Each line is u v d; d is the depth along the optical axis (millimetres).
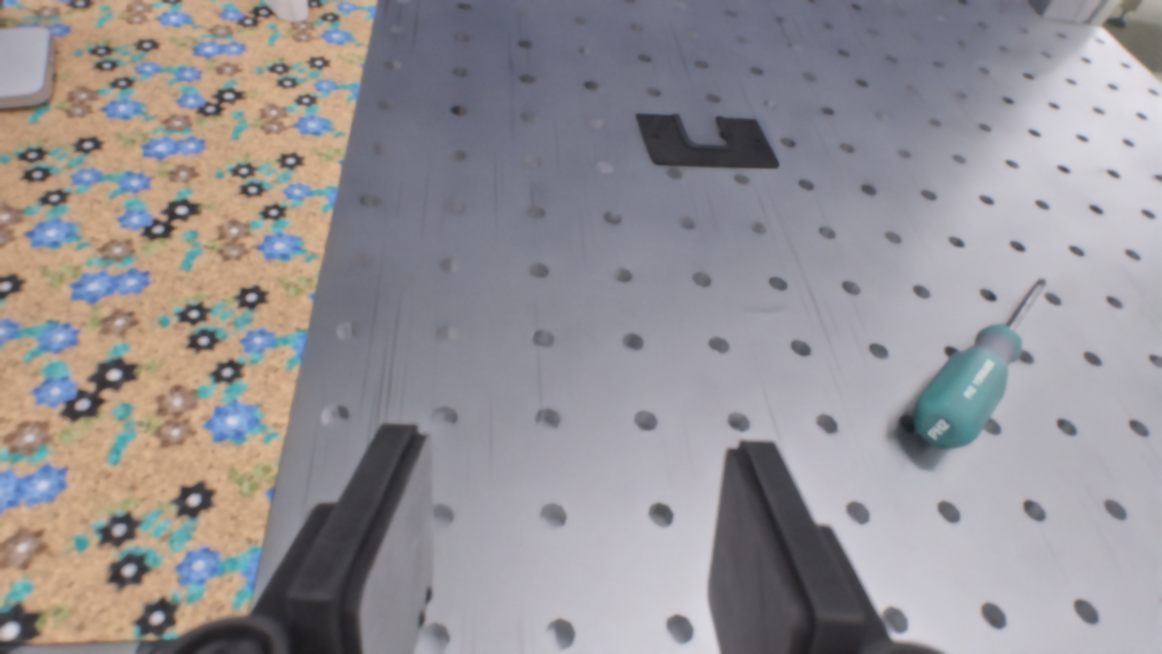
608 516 329
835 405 395
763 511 93
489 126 506
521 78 559
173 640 69
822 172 541
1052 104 687
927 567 340
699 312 423
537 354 382
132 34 499
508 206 455
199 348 345
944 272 488
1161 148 664
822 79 636
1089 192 590
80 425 310
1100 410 428
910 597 329
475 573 302
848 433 384
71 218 383
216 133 447
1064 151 628
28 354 328
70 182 400
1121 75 757
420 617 108
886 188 542
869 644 81
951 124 624
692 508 339
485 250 426
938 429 369
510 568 306
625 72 585
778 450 106
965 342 446
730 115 570
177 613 269
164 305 358
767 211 498
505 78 549
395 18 578
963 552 349
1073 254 528
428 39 566
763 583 87
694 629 302
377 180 449
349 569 77
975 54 727
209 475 306
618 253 444
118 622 264
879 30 724
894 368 421
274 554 292
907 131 602
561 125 522
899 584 332
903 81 660
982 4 819
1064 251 529
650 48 618
